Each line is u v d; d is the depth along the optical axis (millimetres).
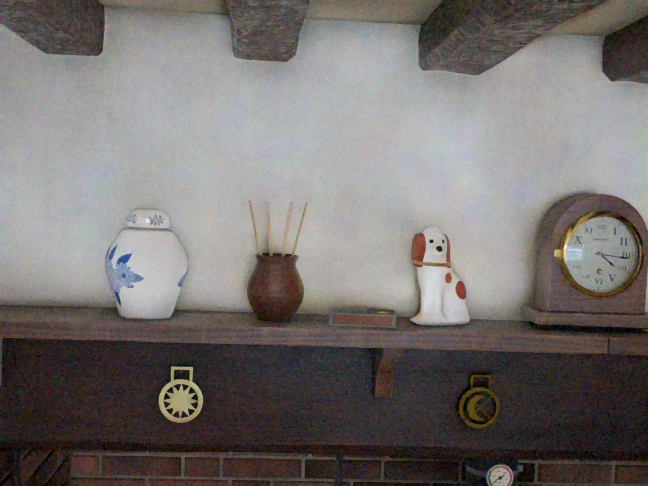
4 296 1560
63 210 1558
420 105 1594
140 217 1446
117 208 1565
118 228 1567
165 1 1465
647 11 1396
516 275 1626
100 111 1553
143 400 1560
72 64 1545
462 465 2503
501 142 1609
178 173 1569
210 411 1571
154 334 1412
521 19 1098
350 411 1590
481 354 1600
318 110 1581
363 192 1596
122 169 1562
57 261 1563
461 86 1597
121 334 1409
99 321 1412
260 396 1576
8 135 1544
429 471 2494
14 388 1543
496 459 2105
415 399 1597
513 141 1610
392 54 1585
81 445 1569
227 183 1577
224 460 2449
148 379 1558
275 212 1586
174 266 1443
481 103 1602
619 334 1503
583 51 1610
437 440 1606
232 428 1576
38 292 1564
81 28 1365
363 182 1595
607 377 1620
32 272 1561
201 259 1581
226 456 2453
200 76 1562
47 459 2156
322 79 1578
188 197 1573
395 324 1469
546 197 1621
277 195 1585
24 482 1968
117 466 2427
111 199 1563
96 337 1406
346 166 1591
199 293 1585
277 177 1583
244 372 1571
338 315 1472
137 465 2431
